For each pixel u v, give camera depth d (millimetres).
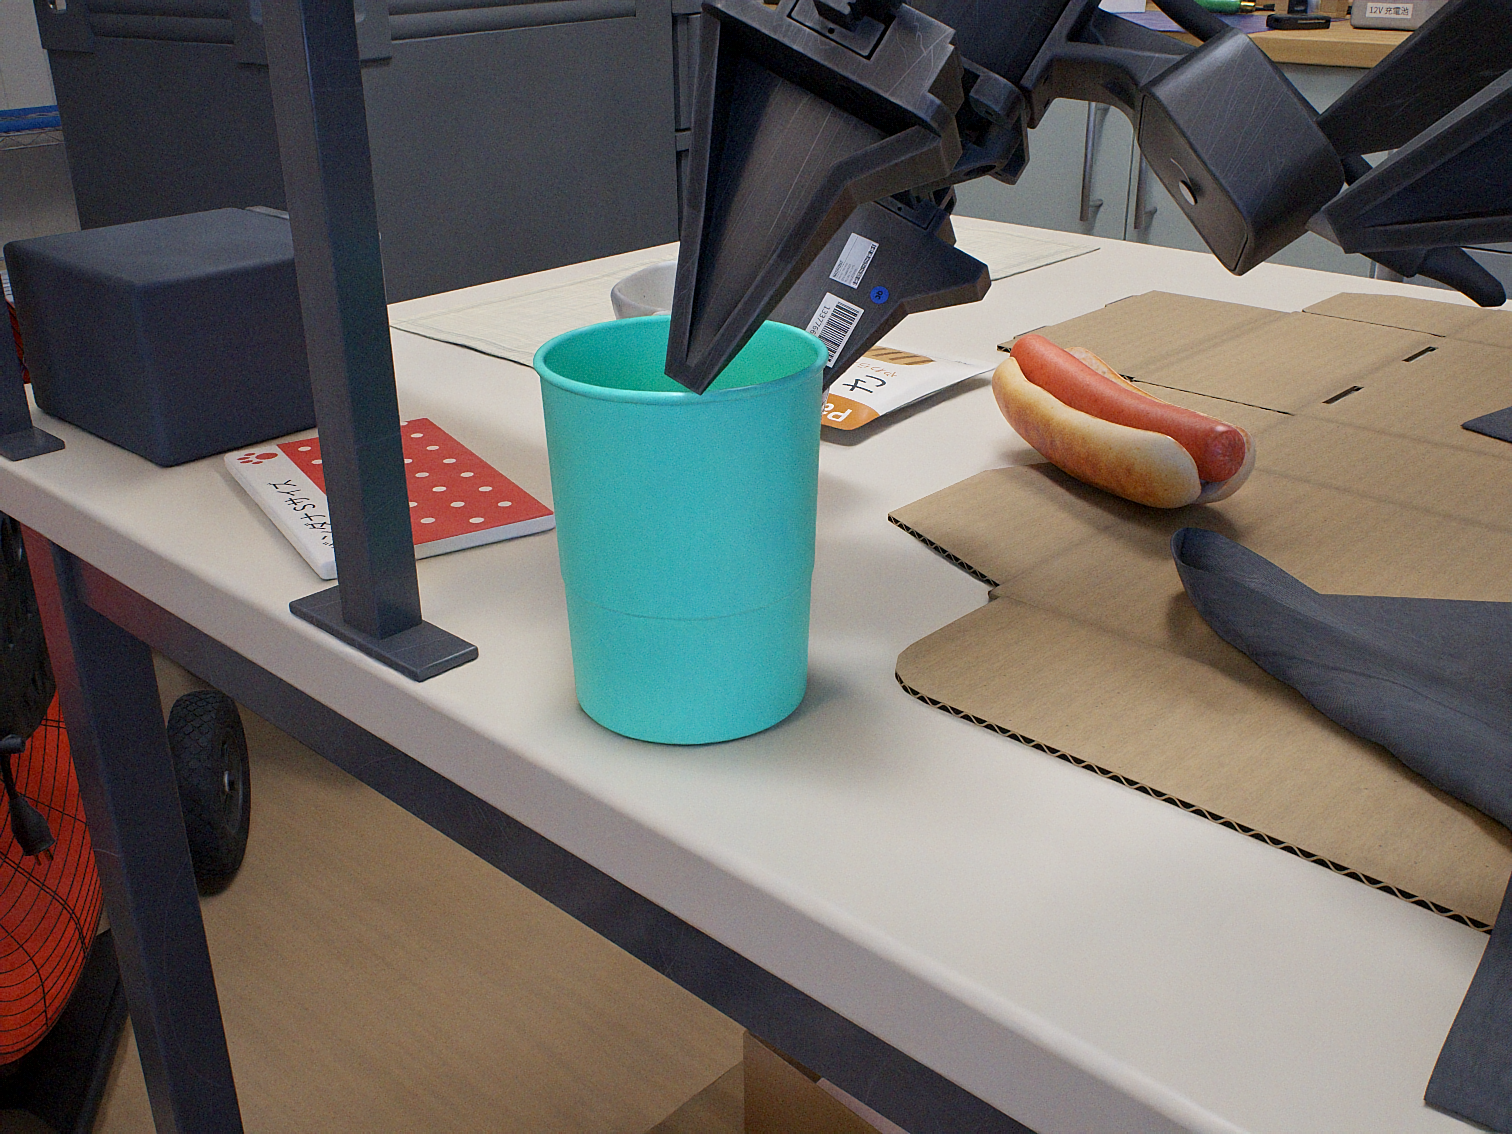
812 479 388
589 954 1572
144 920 766
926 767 387
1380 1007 302
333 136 393
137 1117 1367
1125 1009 302
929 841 357
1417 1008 301
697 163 338
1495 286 353
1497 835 351
